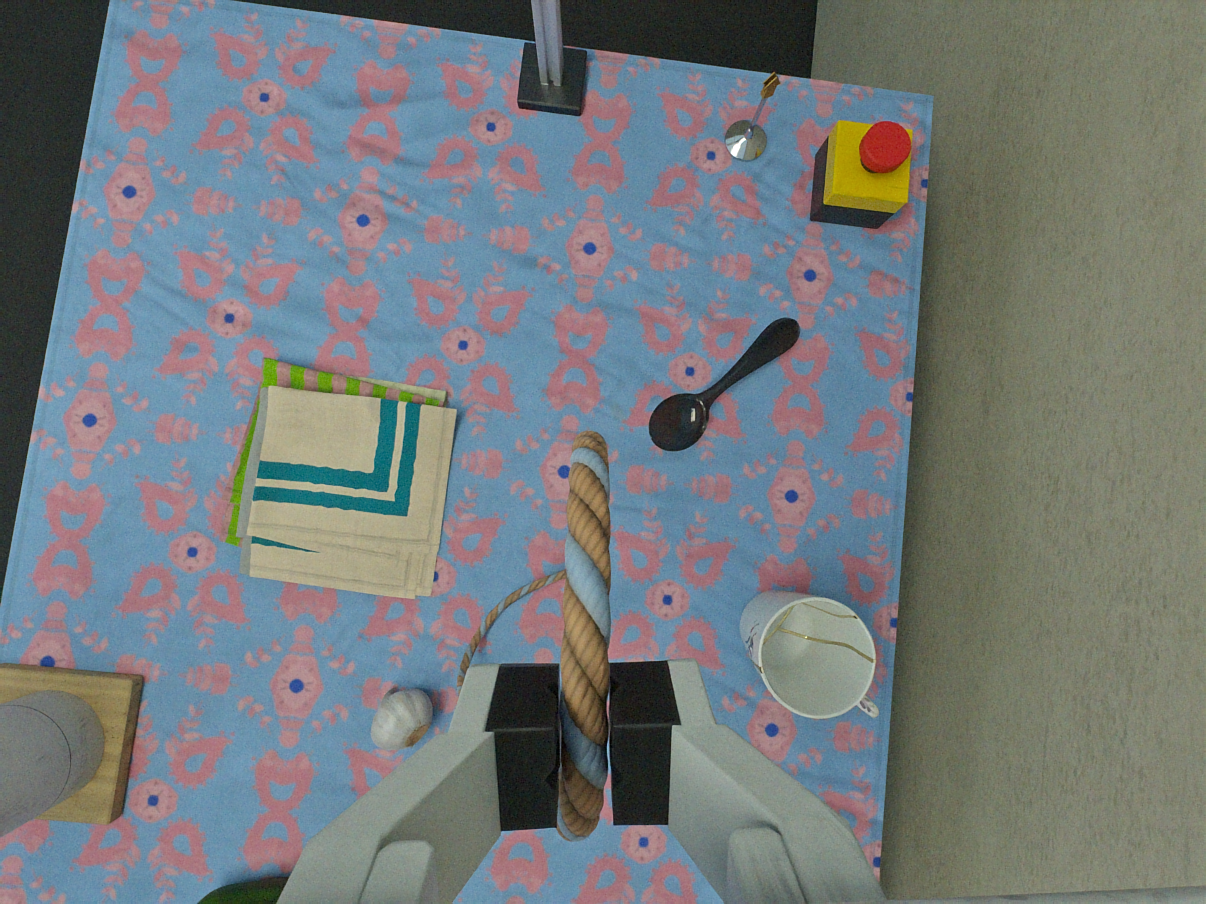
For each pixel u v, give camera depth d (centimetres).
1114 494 44.4
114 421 51.4
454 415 51.3
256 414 50.7
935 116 76.8
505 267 53.9
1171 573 39.4
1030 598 51.4
